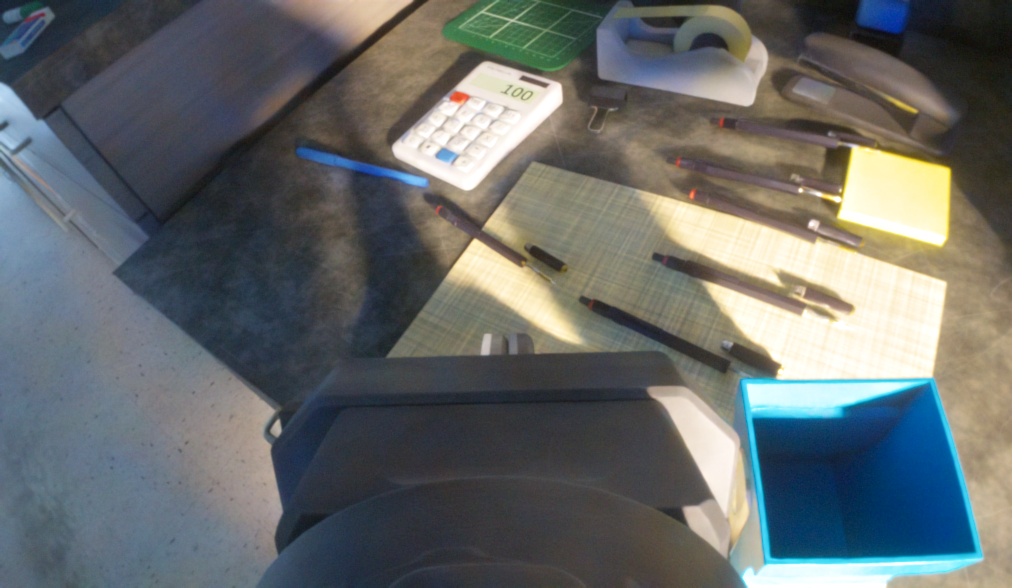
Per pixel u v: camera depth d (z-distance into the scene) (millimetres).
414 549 63
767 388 231
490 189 477
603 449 112
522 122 497
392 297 424
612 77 533
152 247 509
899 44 469
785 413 244
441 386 137
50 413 1339
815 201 412
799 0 567
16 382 1423
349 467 109
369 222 478
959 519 187
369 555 64
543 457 110
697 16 463
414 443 117
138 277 488
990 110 439
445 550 62
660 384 134
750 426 218
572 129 506
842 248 374
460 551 61
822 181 408
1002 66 471
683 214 423
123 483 1188
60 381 1397
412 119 555
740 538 245
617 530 67
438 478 104
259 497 1122
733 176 429
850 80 435
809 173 429
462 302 409
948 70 477
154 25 488
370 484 104
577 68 561
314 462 112
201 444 1218
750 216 404
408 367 148
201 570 1047
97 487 1191
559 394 133
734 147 459
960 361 320
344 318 420
